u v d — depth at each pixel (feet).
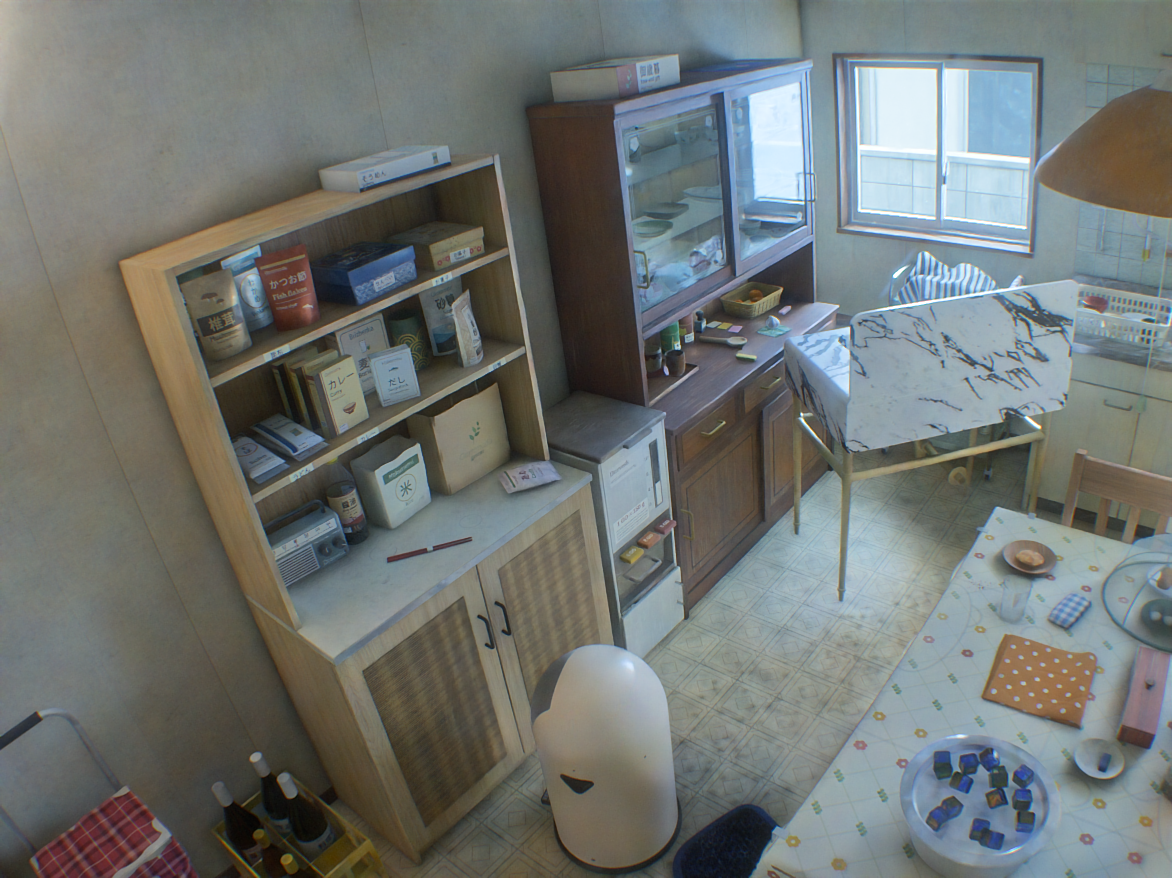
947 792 4.392
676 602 9.435
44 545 5.388
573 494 7.654
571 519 7.705
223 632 6.723
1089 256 10.167
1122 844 4.153
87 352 5.347
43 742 5.617
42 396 5.165
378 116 6.673
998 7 9.442
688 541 9.679
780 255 10.160
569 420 8.467
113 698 6.035
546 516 7.435
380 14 6.400
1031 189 10.657
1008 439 9.082
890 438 8.578
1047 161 3.628
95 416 5.498
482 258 6.793
